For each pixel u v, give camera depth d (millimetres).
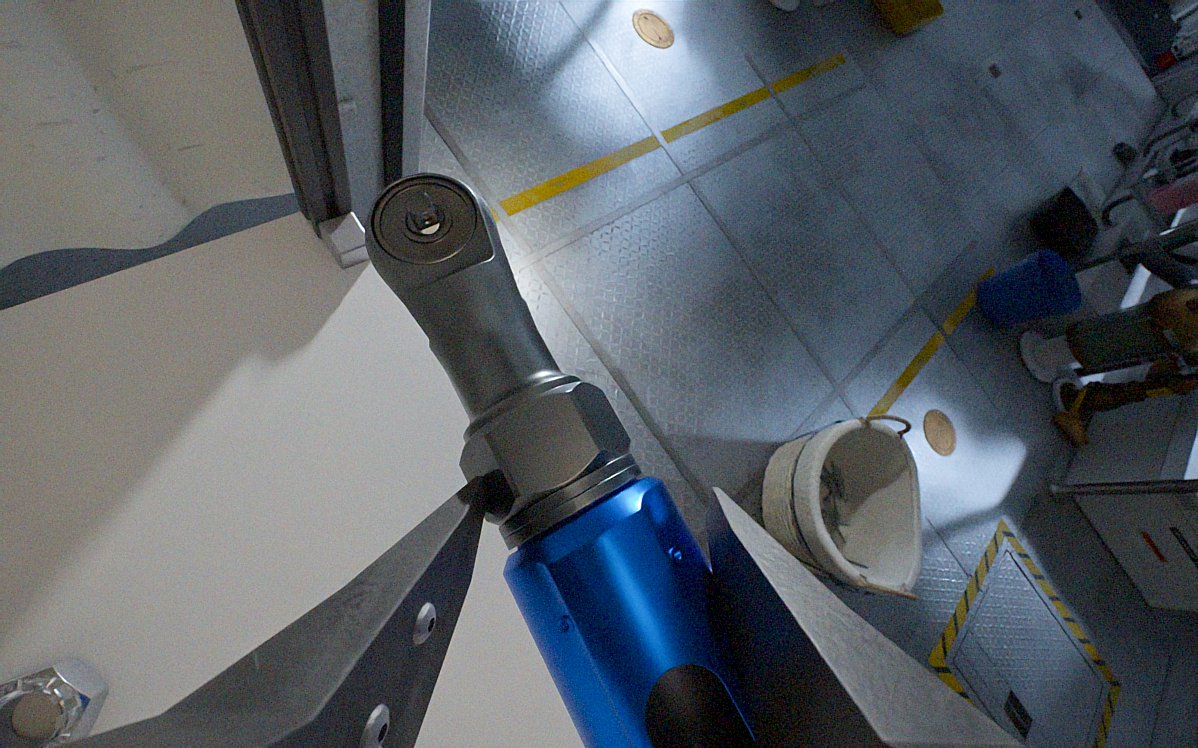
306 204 353
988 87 2797
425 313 116
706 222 1657
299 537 331
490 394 110
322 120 285
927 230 2162
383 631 66
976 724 57
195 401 329
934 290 2057
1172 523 1825
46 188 274
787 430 1550
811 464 1275
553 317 1339
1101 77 3584
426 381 391
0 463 286
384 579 74
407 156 714
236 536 319
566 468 100
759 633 82
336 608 68
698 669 87
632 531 93
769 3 2163
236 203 588
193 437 324
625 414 1344
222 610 306
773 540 90
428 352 398
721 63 1919
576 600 90
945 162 2382
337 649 62
